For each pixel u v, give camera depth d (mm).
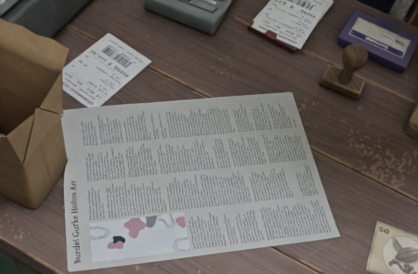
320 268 637
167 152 697
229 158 702
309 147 724
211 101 747
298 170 703
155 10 815
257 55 801
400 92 793
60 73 548
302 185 693
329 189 695
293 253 644
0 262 802
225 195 674
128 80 751
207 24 796
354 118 758
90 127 704
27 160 559
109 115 717
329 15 861
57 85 553
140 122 716
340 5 876
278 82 778
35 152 568
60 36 781
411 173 720
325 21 853
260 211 667
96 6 818
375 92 787
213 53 794
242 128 729
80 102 725
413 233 674
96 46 776
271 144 721
